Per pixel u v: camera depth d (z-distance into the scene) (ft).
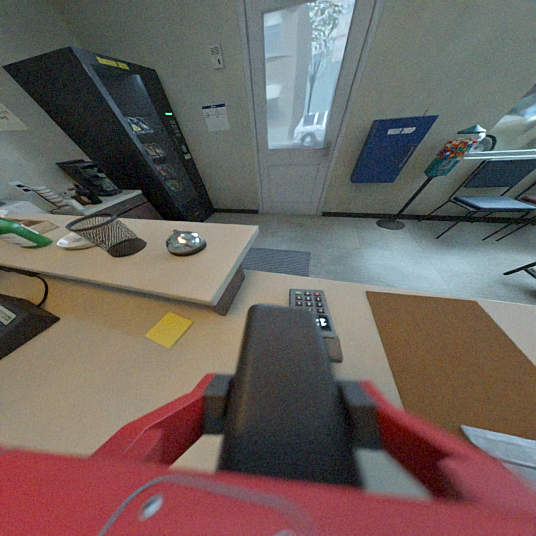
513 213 5.916
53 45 4.090
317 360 0.231
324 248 5.939
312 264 5.339
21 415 0.853
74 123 4.249
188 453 0.709
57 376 0.982
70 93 3.664
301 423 0.171
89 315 1.306
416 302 1.168
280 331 0.267
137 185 5.716
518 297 3.915
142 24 3.953
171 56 4.315
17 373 1.012
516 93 3.680
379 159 4.782
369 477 0.628
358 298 1.239
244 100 4.775
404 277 4.641
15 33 3.588
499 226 6.161
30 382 0.969
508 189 5.109
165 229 1.401
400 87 3.956
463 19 3.089
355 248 5.805
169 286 0.881
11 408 0.879
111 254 1.114
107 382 0.938
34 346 1.140
